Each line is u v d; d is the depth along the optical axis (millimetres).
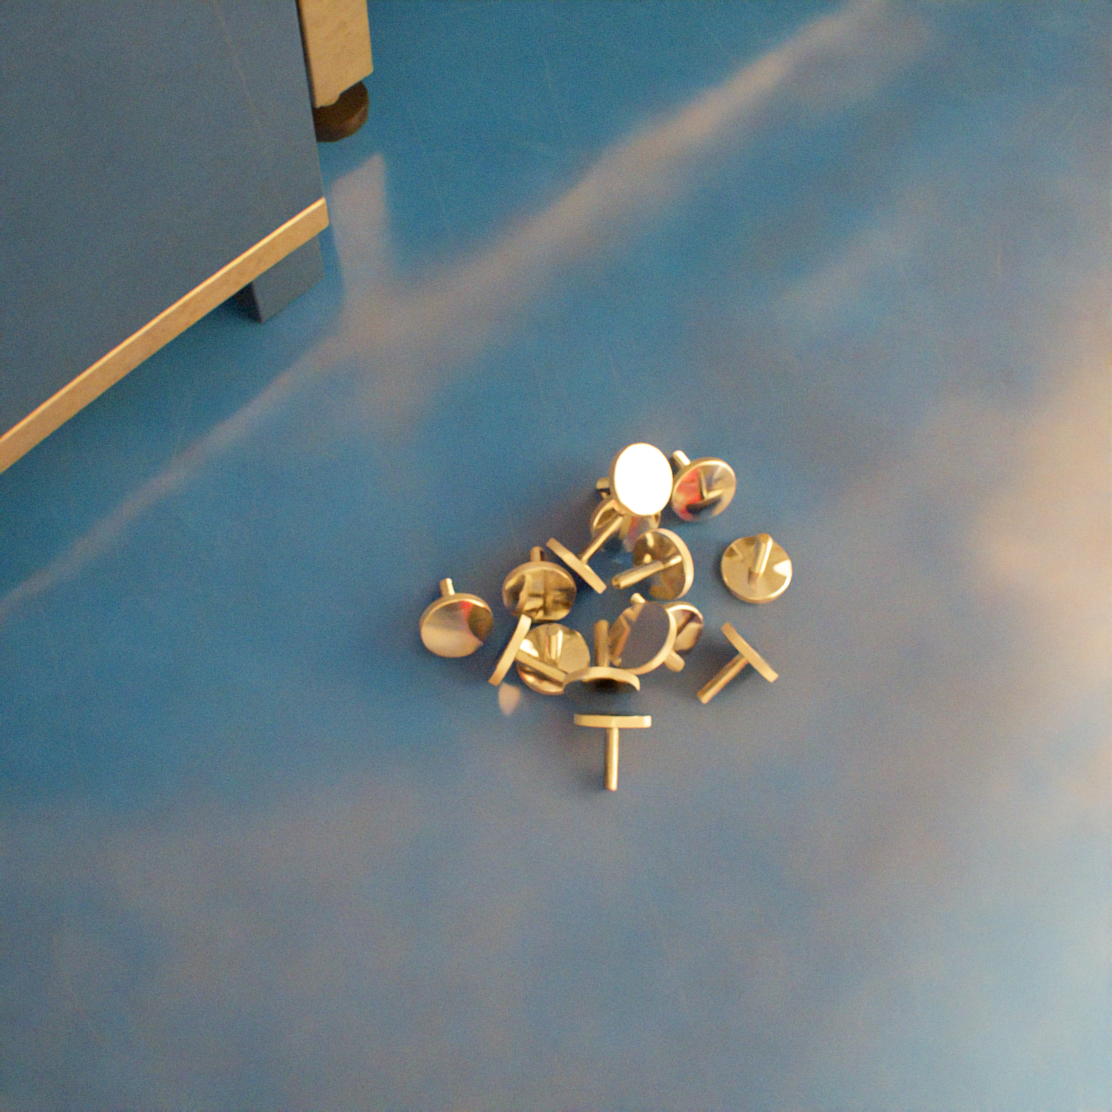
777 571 642
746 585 639
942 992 567
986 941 576
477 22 794
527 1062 553
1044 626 639
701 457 672
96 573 640
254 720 612
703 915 581
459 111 762
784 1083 551
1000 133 768
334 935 573
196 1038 553
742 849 593
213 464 665
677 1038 559
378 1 801
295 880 583
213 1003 559
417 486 662
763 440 676
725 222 732
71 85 493
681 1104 547
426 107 763
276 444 670
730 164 750
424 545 649
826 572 648
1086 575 650
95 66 495
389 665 625
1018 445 679
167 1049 550
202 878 582
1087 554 655
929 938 577
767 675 604
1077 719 619
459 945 573
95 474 662
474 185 739
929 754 612
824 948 575
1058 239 736
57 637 626
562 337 699
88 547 646
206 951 568
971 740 615
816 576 647
